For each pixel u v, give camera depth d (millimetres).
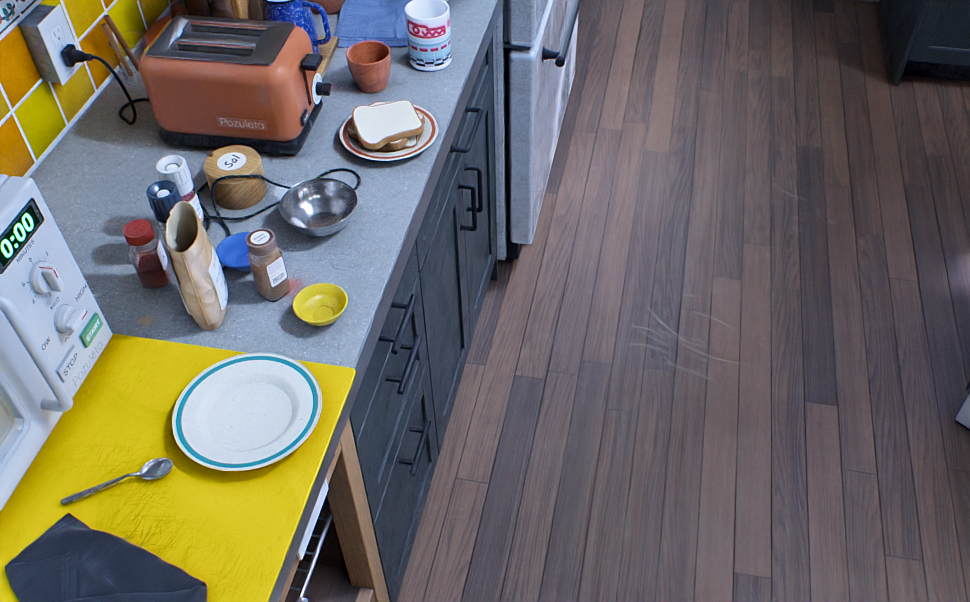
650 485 2252
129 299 1424
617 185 3021
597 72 3468
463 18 1972
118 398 1287
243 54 1580
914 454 2300
